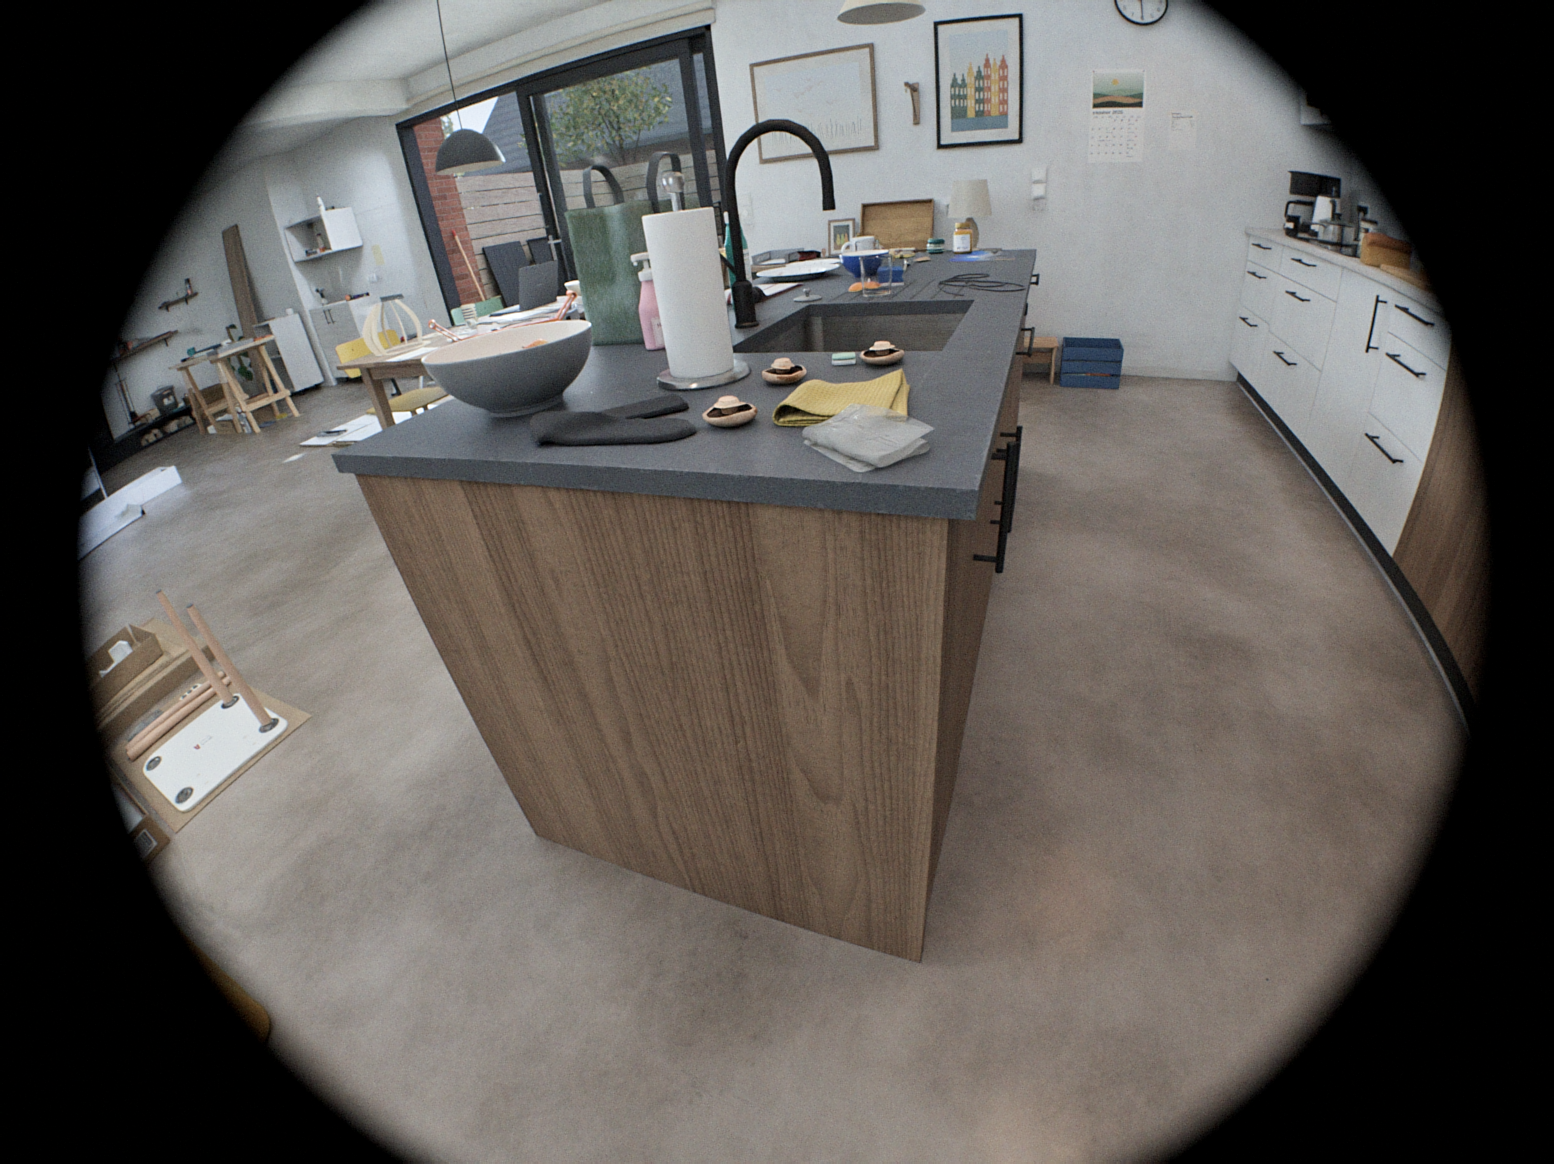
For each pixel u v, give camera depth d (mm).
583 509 722
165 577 2703
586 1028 968
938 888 1136
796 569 654
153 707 1805
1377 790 1145
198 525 3272
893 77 3342
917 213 3690
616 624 815
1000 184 3460
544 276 3498
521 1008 1000
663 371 963
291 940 1108
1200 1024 856
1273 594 1764
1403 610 1615
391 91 4224
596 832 1190
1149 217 3260
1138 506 2309
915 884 889
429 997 1017
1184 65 2772
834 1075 881
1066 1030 892
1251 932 966
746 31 3453
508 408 863
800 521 619
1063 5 2832
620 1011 991
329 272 6279
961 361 886
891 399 716
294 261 5877
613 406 862
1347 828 1090
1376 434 1764
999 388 760
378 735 1633
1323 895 988
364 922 1150
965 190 3283
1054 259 3573
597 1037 955
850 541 610
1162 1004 898
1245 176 2953
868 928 1011
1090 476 2568
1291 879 1031
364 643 2031
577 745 1028
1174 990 913
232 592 2471
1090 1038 875
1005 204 3510
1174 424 2995
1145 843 1154
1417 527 1495
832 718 759
